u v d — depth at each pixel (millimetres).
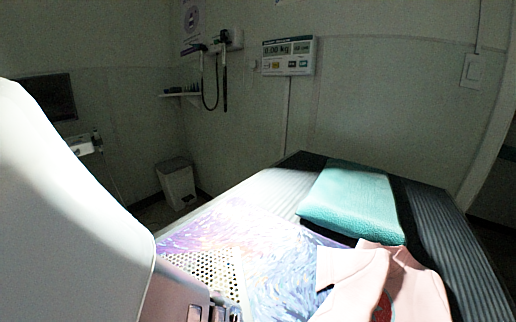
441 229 242
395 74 465
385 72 483
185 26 999
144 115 1218
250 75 832
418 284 154
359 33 483
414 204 326
